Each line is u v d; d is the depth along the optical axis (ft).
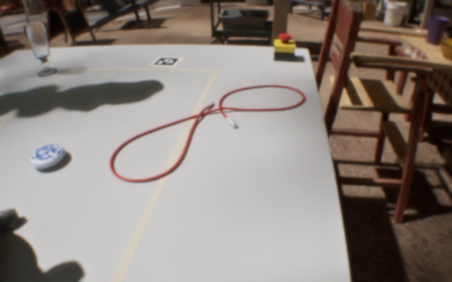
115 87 2.861
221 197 1.657
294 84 2.785
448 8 14.676
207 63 3.266
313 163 1.862
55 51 4.006
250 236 1.440
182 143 2.074
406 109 3.740
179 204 1.623
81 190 1.721
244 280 1.251
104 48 3.918
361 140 6.388
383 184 4.224
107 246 1.403
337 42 12.036
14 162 1.952
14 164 1.934
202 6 18.536
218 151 1.991
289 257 1.334
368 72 9.450
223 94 2.649
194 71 3.094
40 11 22.640
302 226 1.474
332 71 9.489
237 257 1.347
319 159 1.892
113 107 2.532
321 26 14.139
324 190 1.669
